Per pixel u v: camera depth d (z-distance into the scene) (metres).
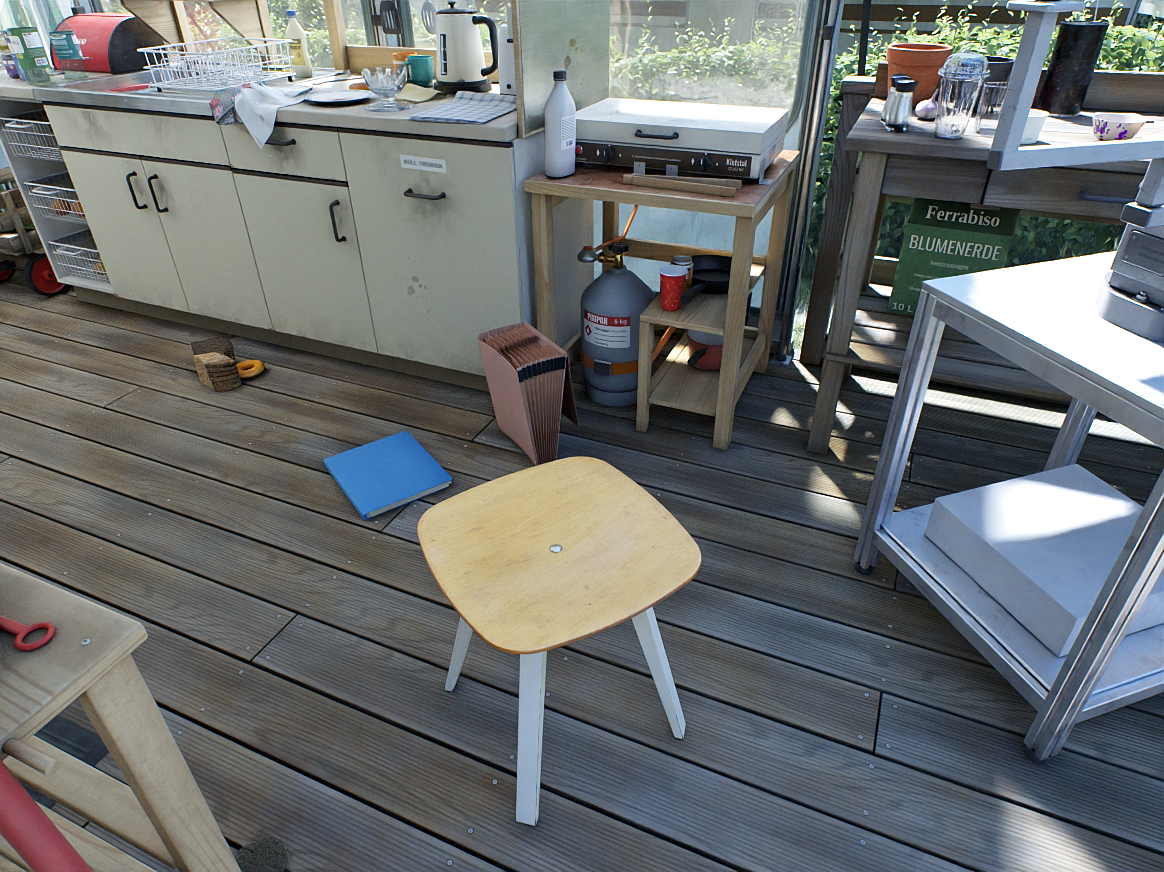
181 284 2.719
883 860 1.197
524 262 2.116
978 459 2.111
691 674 1.505
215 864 0.731
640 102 2.180
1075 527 1.484
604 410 2.357
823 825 1.245
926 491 1.992
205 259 2.594
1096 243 4.293
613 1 6.885
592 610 1.084
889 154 1.689
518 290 2.124
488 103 2.097
